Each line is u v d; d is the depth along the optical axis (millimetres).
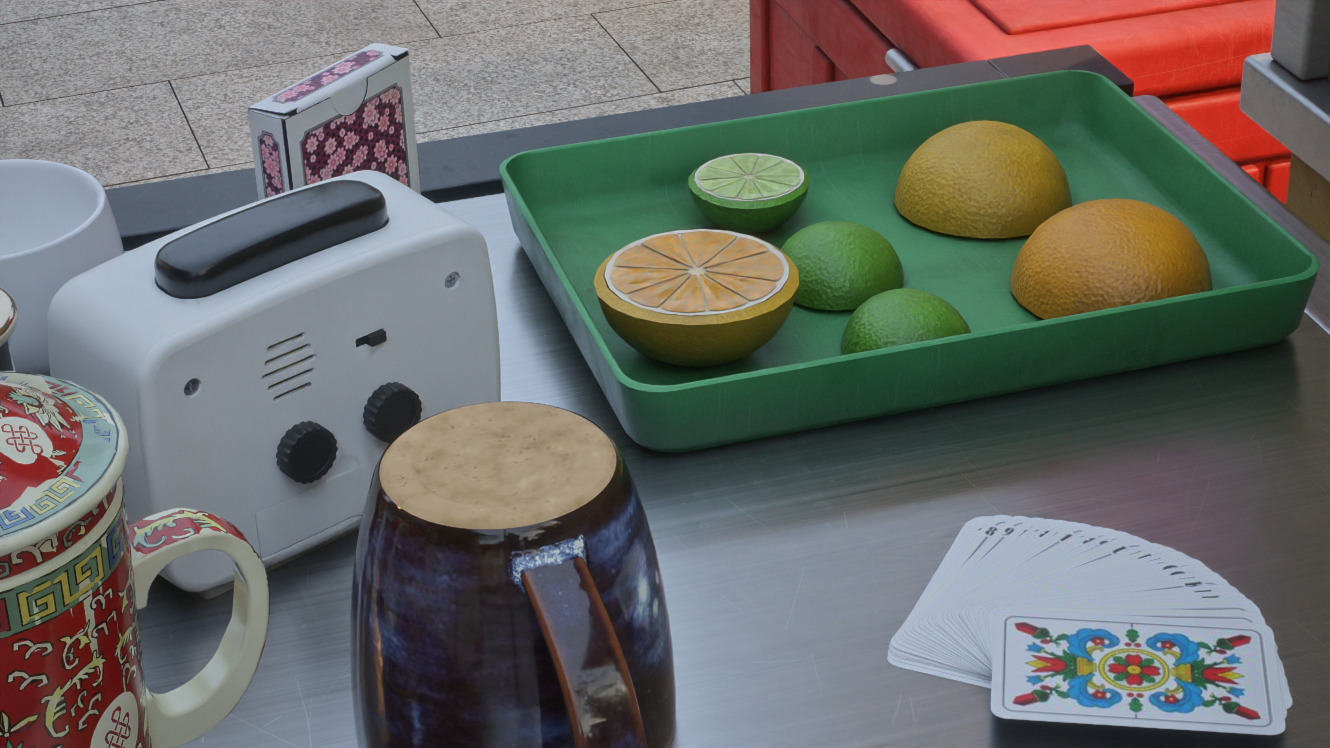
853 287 866
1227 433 800
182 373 689
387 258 724
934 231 922
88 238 822
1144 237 849
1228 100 2038
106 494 565
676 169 951
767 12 2473
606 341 857
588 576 613
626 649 635
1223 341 835
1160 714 662
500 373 774
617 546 628
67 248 814
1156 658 683
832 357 790
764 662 701
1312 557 738
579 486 625
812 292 868
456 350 757
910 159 937
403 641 627
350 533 764
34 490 558
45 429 571
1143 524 756
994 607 707
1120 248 846
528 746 630
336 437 737
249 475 719
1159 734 668
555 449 642
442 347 752
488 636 617
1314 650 698
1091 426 806
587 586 611
